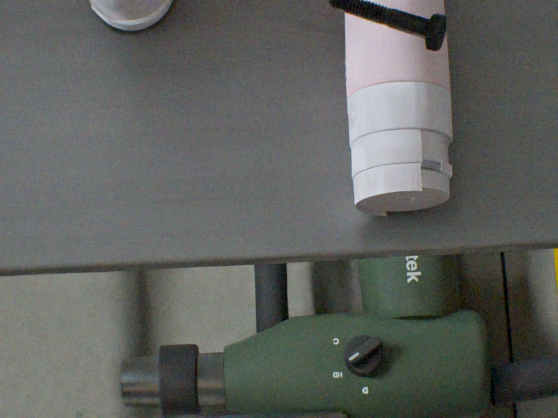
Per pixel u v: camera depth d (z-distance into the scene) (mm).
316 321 1223
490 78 514
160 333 1312
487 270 1325
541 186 500
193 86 515
